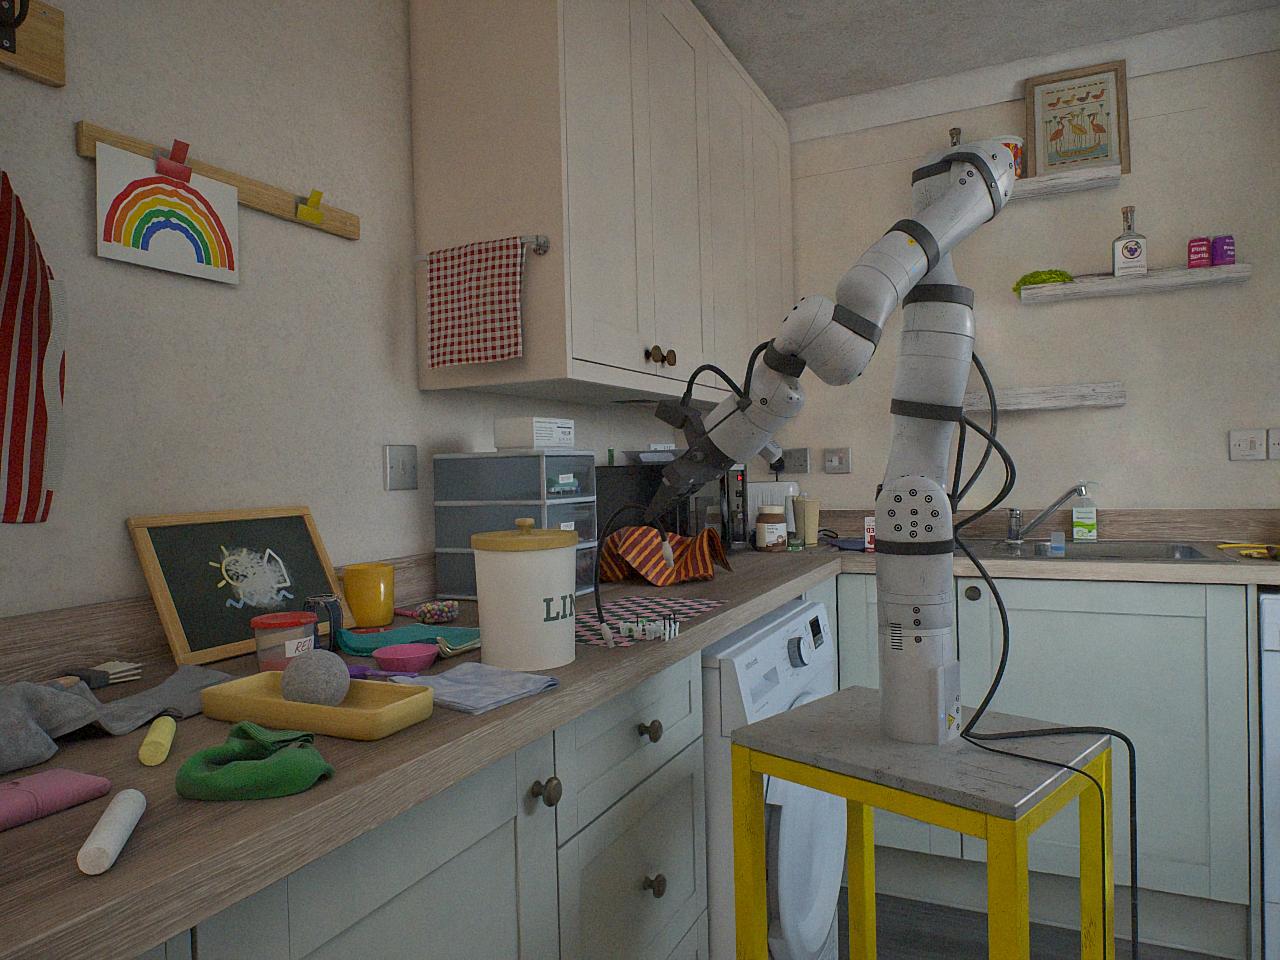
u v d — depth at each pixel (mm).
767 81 2570
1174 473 2388
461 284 1528
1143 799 1922
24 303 968
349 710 771
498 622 1033
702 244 2099
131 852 550
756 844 1087
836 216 2794
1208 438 2350
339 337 1463
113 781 682
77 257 1066
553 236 1503
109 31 1107
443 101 1605
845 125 2764
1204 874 1866
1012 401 2465
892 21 2235
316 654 838
